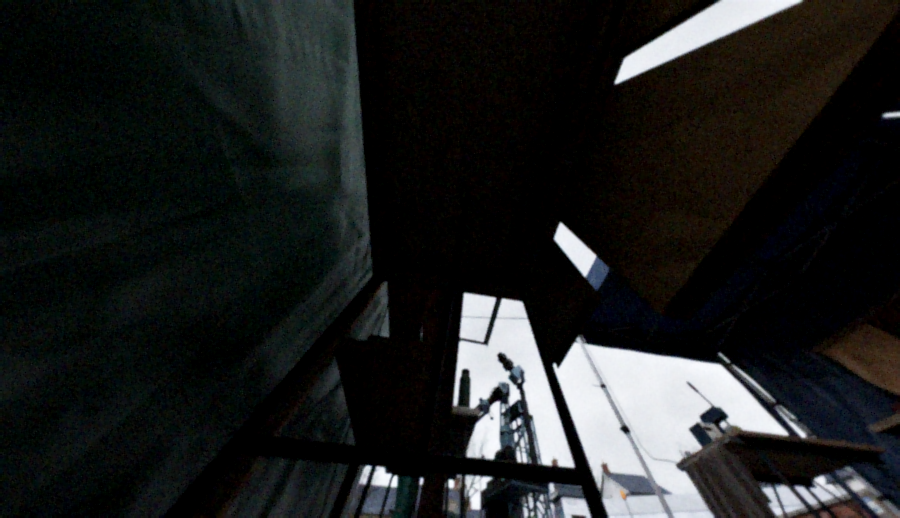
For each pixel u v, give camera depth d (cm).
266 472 57.0
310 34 48.1
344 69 59.4
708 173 17.2
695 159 18.4
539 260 50.8
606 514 25.7
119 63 23.8
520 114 49.4
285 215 49.4
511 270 64.9
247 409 48.5
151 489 33.3
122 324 27.3
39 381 22.4
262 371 50.3
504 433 166.1
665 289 19.4
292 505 69.9
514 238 64.7
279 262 49.8
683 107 20.3
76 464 25.7
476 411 110.4
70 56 21.1
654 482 141.6
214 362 39.1
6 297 20.0
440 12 41.6
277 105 42.4
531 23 42.1
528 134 51.3
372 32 41.6
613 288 275.9
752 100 15.0
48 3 19.7
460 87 47.2
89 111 22.6
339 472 102.4
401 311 96.8
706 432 144.6
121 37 23.7
